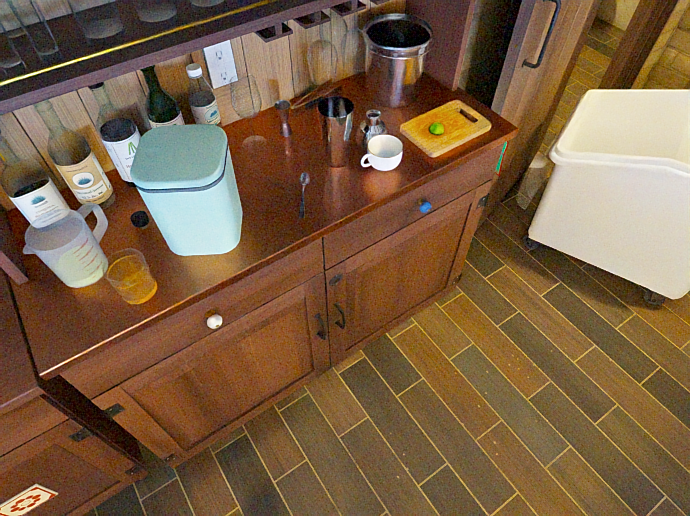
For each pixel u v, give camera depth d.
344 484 1.608
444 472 1.629
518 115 1.778
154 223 1.105
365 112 1.356
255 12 0.933
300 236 1.078
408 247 1.454
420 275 1.658
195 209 0.924
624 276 1.970
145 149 0.918
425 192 1.284
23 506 1.227
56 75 0.803
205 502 1.578
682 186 1.580
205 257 1.043
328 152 1.174
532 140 2.246
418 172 1.203
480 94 1.972
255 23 0.919
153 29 0.895
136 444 1.554
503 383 1.820
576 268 2.147
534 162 2.580
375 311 1.643
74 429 1.124
